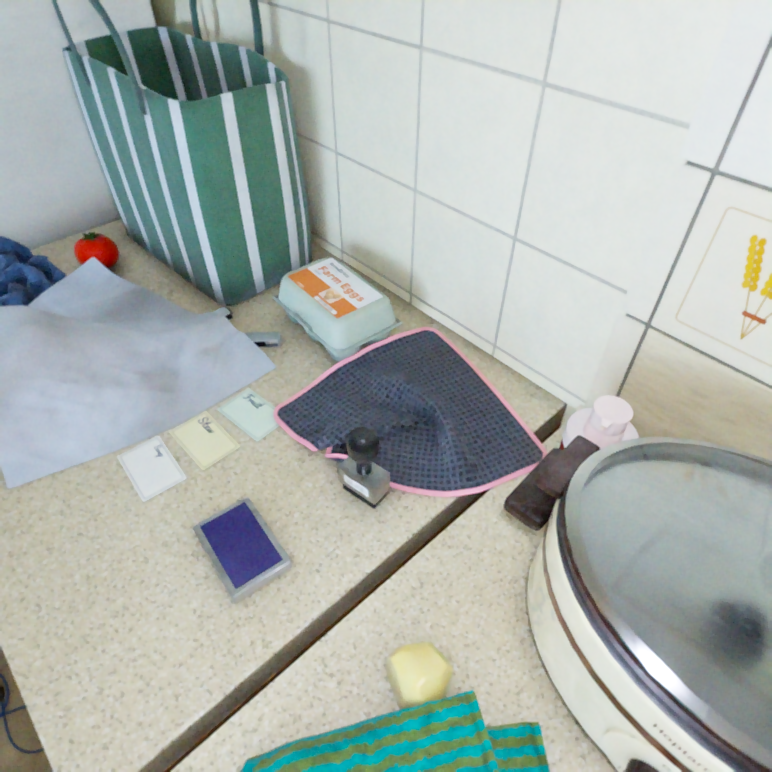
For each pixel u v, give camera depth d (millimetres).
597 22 439
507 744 406
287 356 729
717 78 398
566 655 389
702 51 397
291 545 537
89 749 417
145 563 523
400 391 664
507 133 549
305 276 736
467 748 391
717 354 498
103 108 734
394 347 736
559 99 493
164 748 420
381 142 689
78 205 954
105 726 428
